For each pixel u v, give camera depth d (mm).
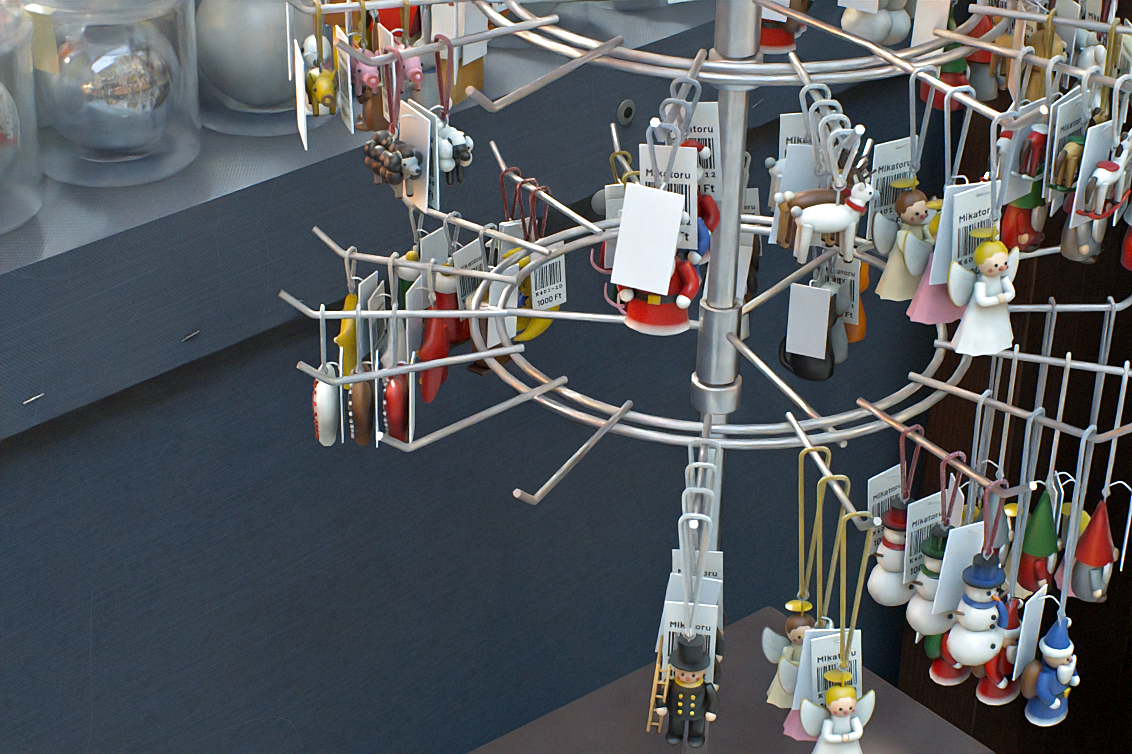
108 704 1114
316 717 1235
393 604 1253
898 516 825
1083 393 1659
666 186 696
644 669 1206
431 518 1251
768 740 1152
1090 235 812
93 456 1046
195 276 1033
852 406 1558
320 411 894
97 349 1005
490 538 1299
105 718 1116
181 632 1134
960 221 726
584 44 768
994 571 792
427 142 756
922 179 1522
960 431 1524
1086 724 1899
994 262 719
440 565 1273
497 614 1332
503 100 707
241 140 1088
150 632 1118
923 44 770
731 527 1498
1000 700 879
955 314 754
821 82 742
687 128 729
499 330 885
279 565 1168
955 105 923
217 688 1169
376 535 1220
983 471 943
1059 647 855
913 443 1651
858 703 801
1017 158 764
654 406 1379
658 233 694
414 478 1228
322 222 1083
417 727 1310
